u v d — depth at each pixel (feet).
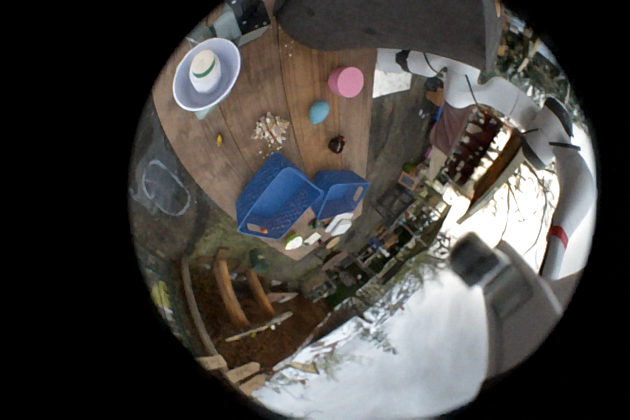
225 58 0.219
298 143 1.364
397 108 5.858
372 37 0.421
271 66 0.644
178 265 1.484
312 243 3.126
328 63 0.936
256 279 5.010
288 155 1.366
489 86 0.660
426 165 13.291
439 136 9.108
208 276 3.078
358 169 2.523
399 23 0.249
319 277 11.958
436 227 19.406
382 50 1.167
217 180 0.858
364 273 22.952
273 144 1.154
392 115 5.986
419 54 0.953
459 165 10.821
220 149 0.752
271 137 0.944
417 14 0.166
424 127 9.385
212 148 0.681
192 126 0.422
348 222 3.376
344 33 0.427
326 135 1.560
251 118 0.832
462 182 11.768
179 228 1.581
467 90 0.871
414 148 10.612
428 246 14.556
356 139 1.968
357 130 1.857
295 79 0.871
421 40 0.313
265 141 1.070
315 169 1.796
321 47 0.687
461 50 0.242
